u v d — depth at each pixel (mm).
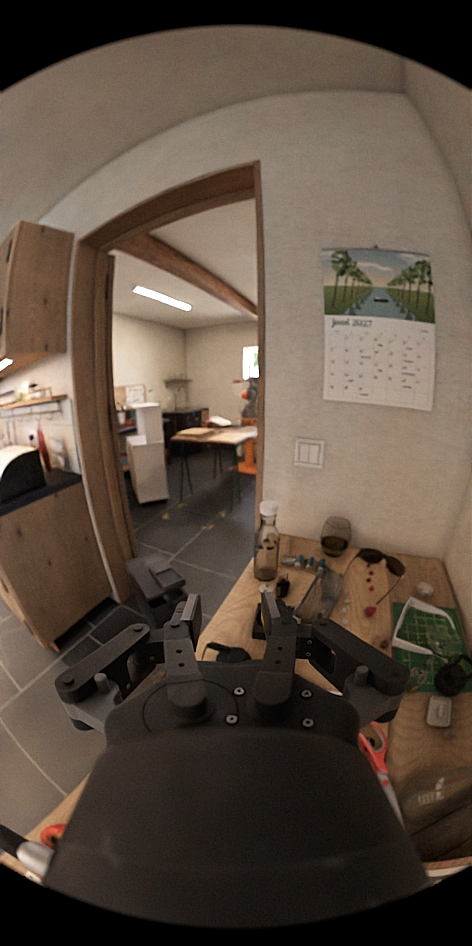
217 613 531
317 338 627
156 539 2298
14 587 872
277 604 149
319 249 531
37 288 771
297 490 789
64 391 1113
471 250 346
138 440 2965
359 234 470
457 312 442
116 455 1395
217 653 430
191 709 58
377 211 417
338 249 506
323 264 539
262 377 720
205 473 4080
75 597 1216
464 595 454
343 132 297
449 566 584
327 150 361
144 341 4145
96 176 641
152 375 4523
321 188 442
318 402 683
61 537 1135
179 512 2819
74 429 1148
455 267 393
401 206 379
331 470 727
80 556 1254
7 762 365
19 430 1451
